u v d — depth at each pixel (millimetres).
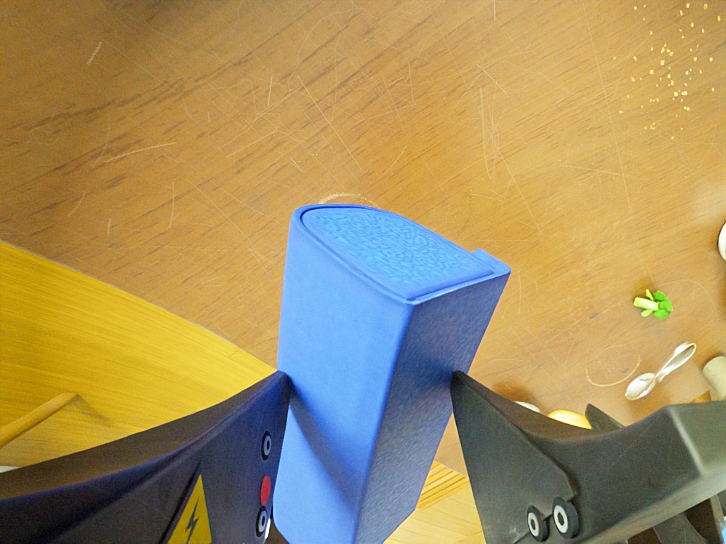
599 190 267
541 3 179
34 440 1002
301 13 156
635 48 207
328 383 107
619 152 251
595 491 63
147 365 941
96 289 795
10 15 143
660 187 281
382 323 92
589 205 274
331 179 203
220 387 1056
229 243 206
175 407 1053
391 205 226
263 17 154
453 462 442
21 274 751
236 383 1066
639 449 53
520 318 326
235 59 159
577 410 448
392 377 101
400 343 95
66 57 150
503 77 197
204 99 164
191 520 59
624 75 216
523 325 333
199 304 223
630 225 297
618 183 268
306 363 108
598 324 362
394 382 104
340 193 210
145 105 161
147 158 172
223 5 149
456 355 136
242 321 240
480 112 207
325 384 107
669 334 406
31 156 165
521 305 317
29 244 184
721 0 202
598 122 233
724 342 452
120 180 175
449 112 201
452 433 404
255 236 208
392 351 96
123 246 192
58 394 932
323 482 128
